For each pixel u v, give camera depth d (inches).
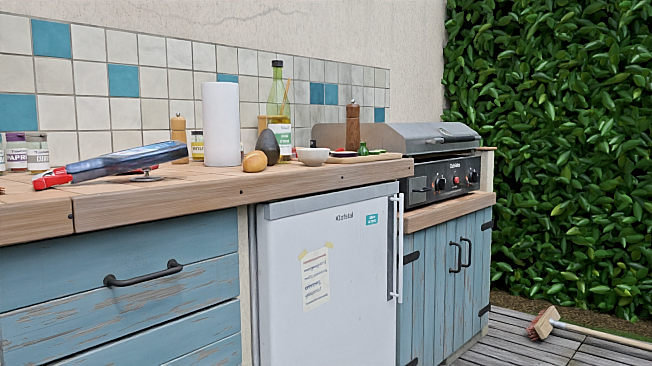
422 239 67.68
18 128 49.26
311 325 48.49
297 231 45.93
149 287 35.97
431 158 89.91
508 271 114.11
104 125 55.93
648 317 99.41
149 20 60.43
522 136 109.47
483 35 112.43
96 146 55.41
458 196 81.33
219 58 67.54
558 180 104.57
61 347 31.44
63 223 29.53
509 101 110.21
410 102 109.74
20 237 27.78
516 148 110.72
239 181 39.83
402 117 107.58
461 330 80.19
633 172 98.91
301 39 81.35
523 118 108.77
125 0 57.93
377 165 55.09
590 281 102.87
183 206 35.92
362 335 55.57
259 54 73.05
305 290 47.39
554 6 103.12
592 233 101.89
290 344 46.31
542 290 113.22
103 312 33.42
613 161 99.71
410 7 106.86
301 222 46.27
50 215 28.93
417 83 111.51
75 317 31.99
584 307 104.14
